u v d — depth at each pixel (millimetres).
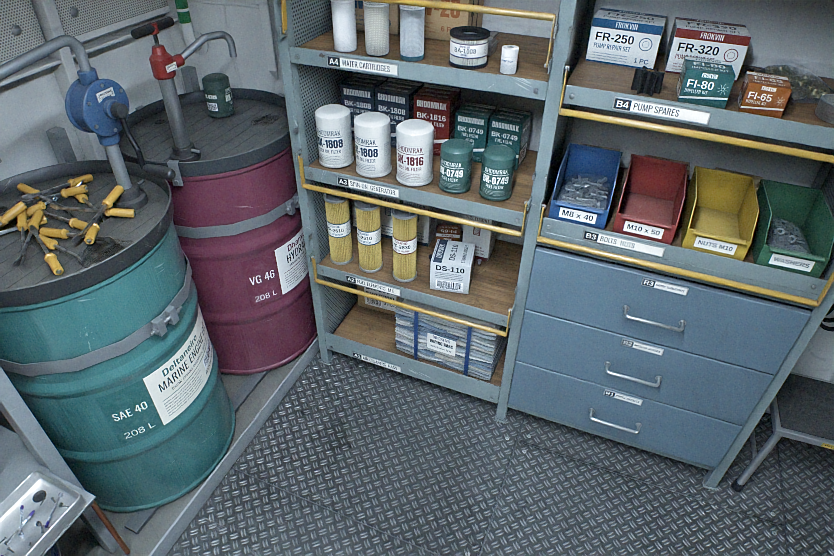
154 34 1451
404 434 1988
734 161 1595
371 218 1785
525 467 1883
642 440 1785
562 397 1814
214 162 1607
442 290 1842
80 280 1198
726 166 1612
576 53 1490
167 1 2043
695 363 1531
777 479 1835
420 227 1998
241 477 1846
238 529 1704
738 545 1659
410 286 1860
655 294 1455
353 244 2048
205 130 1855
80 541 1654
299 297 2118
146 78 2075
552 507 1768
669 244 1393
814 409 1680
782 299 1340
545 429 2005
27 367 1287
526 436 1982
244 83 2126
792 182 1562
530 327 1693
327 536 1691
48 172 1579
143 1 1936
